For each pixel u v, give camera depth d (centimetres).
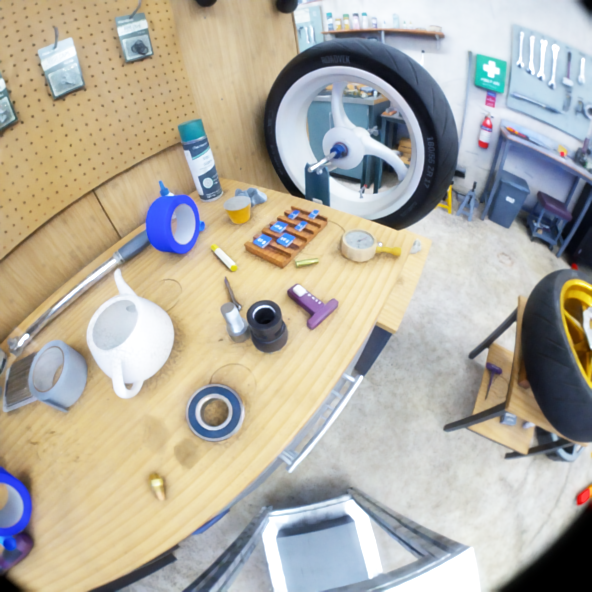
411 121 41.4
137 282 43.1
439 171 43.1
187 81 50.3
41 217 37.8
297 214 47.1
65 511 12.2
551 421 20.4
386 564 30.5
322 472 70.7
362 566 25.9
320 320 30.6
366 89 186.4
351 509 48.3
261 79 68.8
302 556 33.3
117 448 20.8
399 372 95.8
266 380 26.7
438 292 122.2
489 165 154.5
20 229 34.5
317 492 64.3
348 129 54.8
